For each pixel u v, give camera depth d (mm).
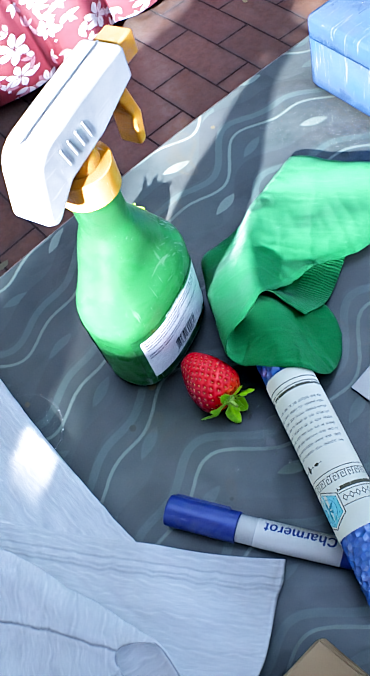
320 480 392
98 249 376
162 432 464
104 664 383
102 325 408
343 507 377
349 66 519
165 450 458
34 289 536
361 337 466
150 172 566
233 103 585
